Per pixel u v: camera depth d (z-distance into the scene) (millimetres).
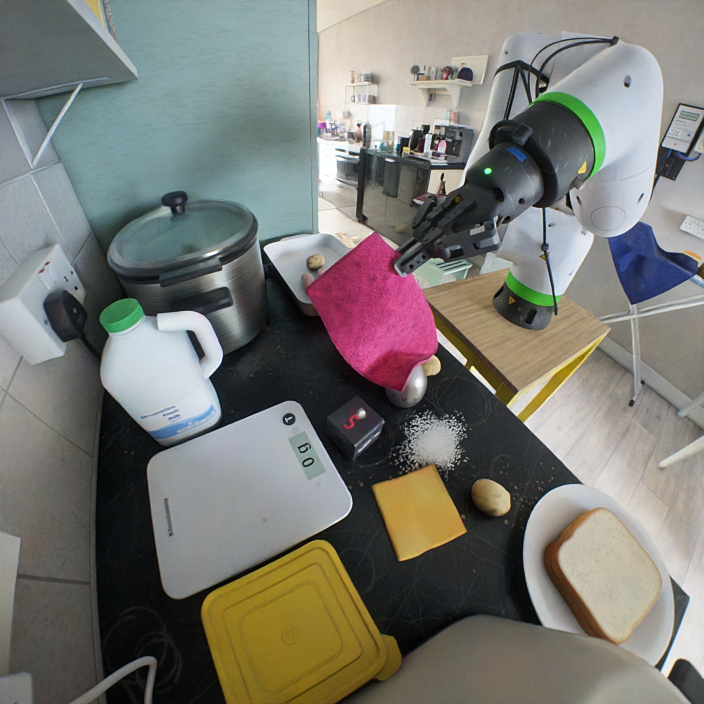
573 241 431
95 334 407
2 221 224
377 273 294
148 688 138
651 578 168
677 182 1028
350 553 245
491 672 98
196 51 397
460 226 250
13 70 161
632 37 919
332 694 136
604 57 172
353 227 3226
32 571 139
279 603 184
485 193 244
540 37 390
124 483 281
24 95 248
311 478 290
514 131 202
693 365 1163
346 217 3494
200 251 325
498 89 462
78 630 147
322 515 260
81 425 290
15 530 143
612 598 166
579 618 168
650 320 1360
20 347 216
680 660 68
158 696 138
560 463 307
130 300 241
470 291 672
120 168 456
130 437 328
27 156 287
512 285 563
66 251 367
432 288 676
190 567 212
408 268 277
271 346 472
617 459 1084
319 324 519
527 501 275
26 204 274
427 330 363
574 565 194
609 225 278
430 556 240
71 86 291
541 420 1298
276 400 390
